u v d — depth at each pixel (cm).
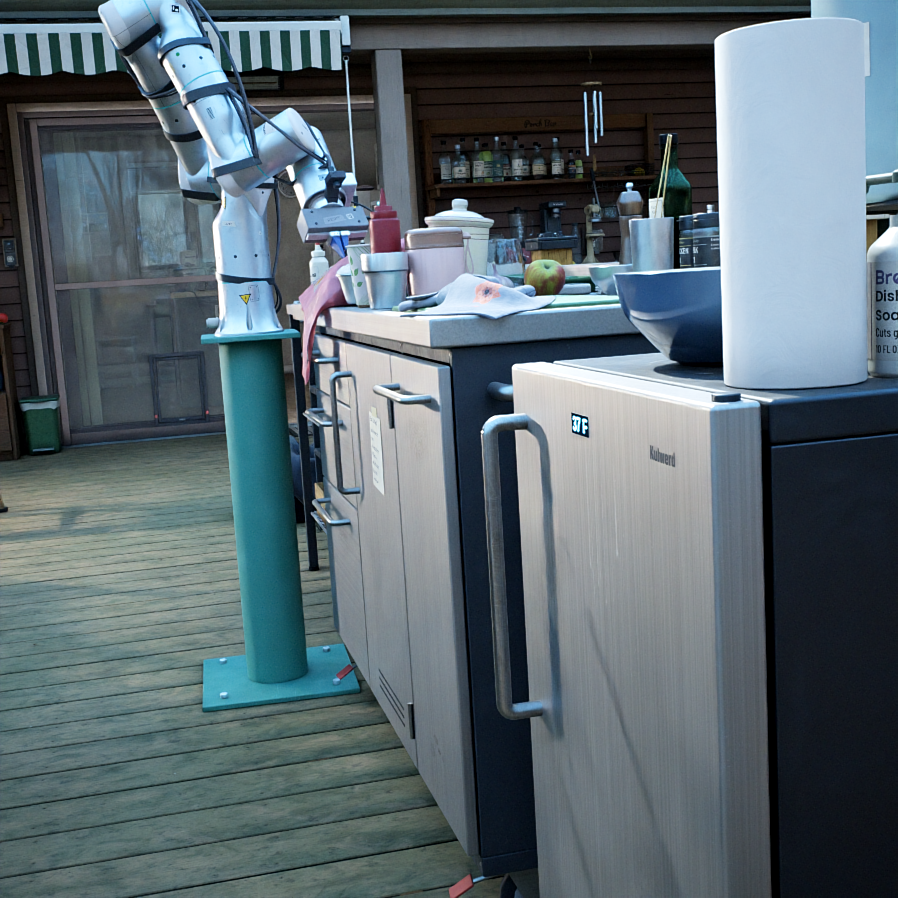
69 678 305.8
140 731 266.1
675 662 99.6
